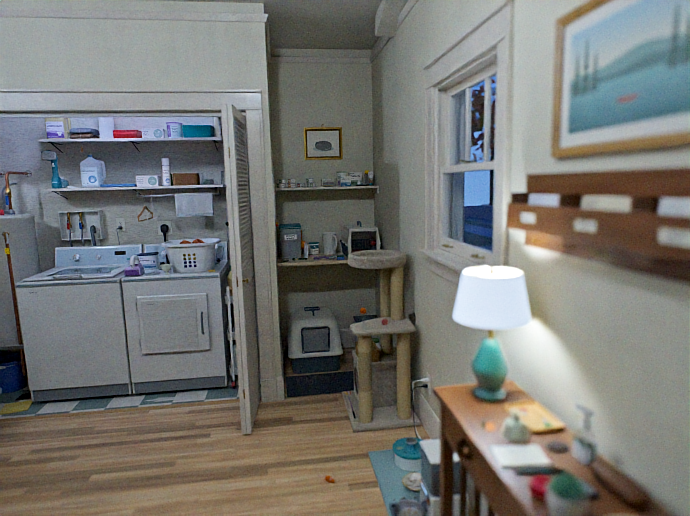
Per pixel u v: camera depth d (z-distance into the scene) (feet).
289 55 13.431
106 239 13.454
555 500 3.324
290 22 11.258
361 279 14.672
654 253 3.232
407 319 10.325
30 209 13.063
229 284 11.849
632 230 3.426
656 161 3.539
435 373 9.101
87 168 12.434
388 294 10.822
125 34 9.761
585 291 4.445
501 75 5.781
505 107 5.654
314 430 9.890
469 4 6.757
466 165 7.317
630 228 3.444
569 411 4.787
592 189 4.208
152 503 7.720
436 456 6.945
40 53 9.594
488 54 6.231
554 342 4.999
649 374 3.703
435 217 8.697
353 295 14.710
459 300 5.209
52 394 11.387
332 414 10.560
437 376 8.986
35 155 12.886
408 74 10.008
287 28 11.681
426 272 9.380
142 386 11.662
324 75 13.643
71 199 13.173
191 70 10.036
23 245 11.762
